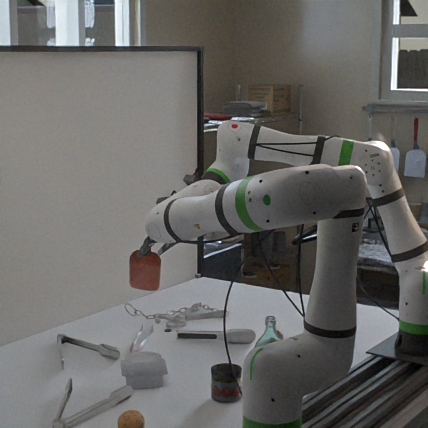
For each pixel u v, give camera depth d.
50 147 3.074
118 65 3.321
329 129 5.498
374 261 4.073
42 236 3.083
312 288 2.140
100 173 3.296
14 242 2.980
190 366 2.792
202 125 3.764
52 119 3.069
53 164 3.094
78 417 2.359
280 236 5.579
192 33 5.339
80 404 2.492
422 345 2.753
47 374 2.718
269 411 2.013
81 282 3.268
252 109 5.102
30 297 3.064
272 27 5.605
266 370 2.001
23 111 2.957
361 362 2.715
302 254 5.716
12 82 2.905
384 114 5.300
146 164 3.511
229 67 5.720
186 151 3.719
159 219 2.238
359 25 5.305
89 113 3.217
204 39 5.452
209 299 3.532
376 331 3.144
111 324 3.209
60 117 3.100
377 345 2.851
